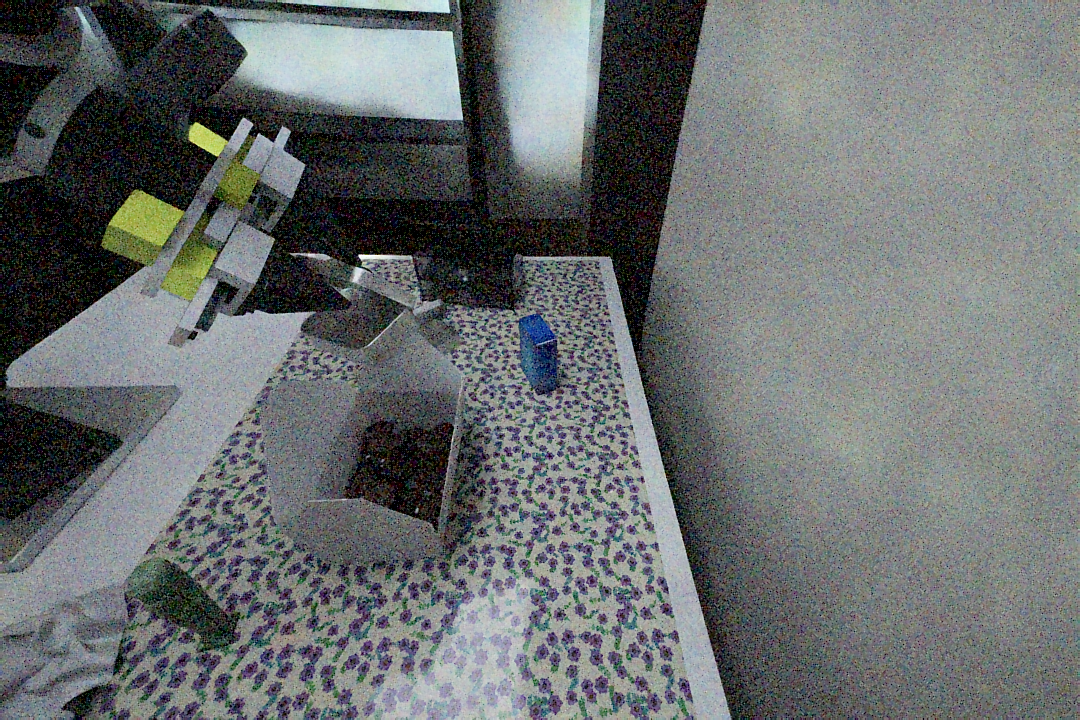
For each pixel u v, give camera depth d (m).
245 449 0.570
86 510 0.514
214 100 2.410
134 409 0.598
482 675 0.395
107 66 2.328
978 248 0.260
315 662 0.404
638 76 0.902
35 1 0.215
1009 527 0.247
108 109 0.258
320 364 0.689
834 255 0.374
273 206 0.334
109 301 0.801
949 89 0.281
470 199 2.738
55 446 0.543
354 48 2.267
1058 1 0.230
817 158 0.400
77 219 2.624
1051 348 0.227
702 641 0.418
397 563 0.464
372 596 0.442
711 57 0.646
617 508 0.512
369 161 2.594
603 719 0.375
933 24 0.294
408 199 2.734
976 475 0.262
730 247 0.569
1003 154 0.250
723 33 0.607
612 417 0.614
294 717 0.378
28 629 0.390
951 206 0.276
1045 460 0.230
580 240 2.613
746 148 0.532
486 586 0.448
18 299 0.455
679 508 0.786
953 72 0.279
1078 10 0.222
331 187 2.686
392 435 0.551
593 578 0.454
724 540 0.598
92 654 0.393
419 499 0.496
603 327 0.769
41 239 2.446
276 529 0.493
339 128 2.271
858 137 0.352
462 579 0.453
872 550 0.339
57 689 0.390
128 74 0.241
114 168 0.262
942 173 0.283
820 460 0.394
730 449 0.571
